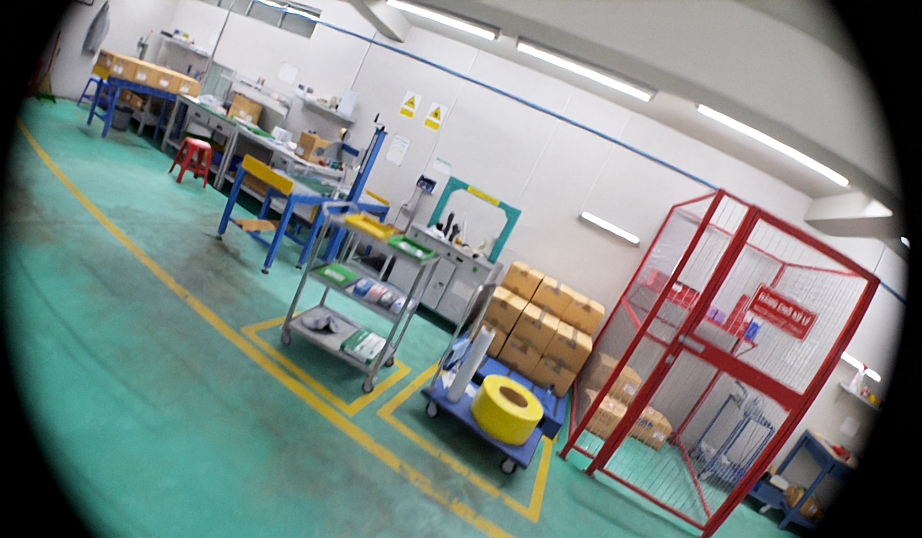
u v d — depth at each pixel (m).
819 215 2.952
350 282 2.428
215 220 3.621
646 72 1.805
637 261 3.713
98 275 2.055
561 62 3.162
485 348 2.289
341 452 1.806
